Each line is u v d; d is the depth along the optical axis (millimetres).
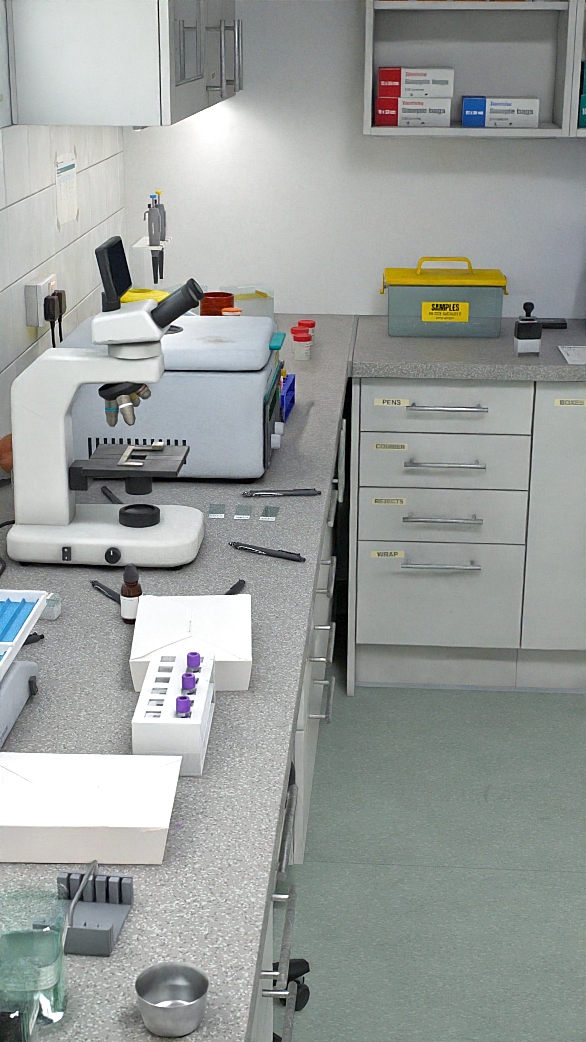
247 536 2389
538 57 3897
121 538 2228
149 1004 1201
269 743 1709
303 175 4065
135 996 1267
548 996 2729
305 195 4082
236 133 4042
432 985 2758
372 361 3607
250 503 2551
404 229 4092
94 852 1458
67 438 2258
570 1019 2666
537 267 4101
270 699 1819
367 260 4126
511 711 3849
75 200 3478
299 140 4036
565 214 4050
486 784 3482
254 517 2480
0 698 1672
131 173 4095
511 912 2984
